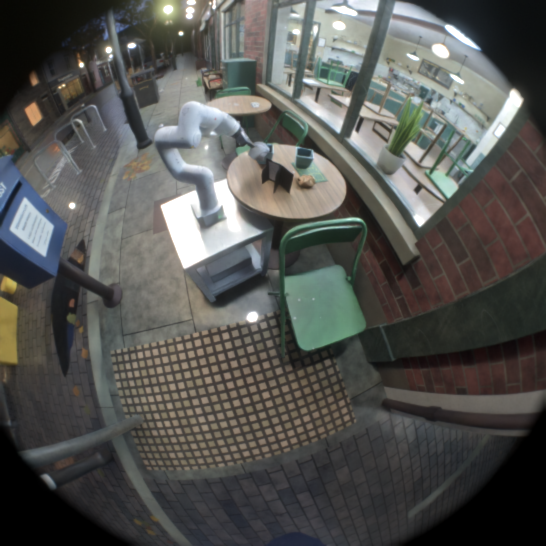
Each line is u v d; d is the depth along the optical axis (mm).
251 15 889
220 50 2597
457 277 534
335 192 855
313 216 780
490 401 309
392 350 951
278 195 816
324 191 851
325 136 1045
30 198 400
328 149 1041
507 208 263
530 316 195
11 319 884
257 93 1814
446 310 569
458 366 528
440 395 614
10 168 226
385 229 837
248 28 1127
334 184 880
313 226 677
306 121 1131
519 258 253
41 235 495
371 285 1130
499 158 237
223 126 623
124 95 1301
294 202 805
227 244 845
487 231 365
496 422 206
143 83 2478
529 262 208
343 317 882
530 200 167
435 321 632
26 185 357
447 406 551
